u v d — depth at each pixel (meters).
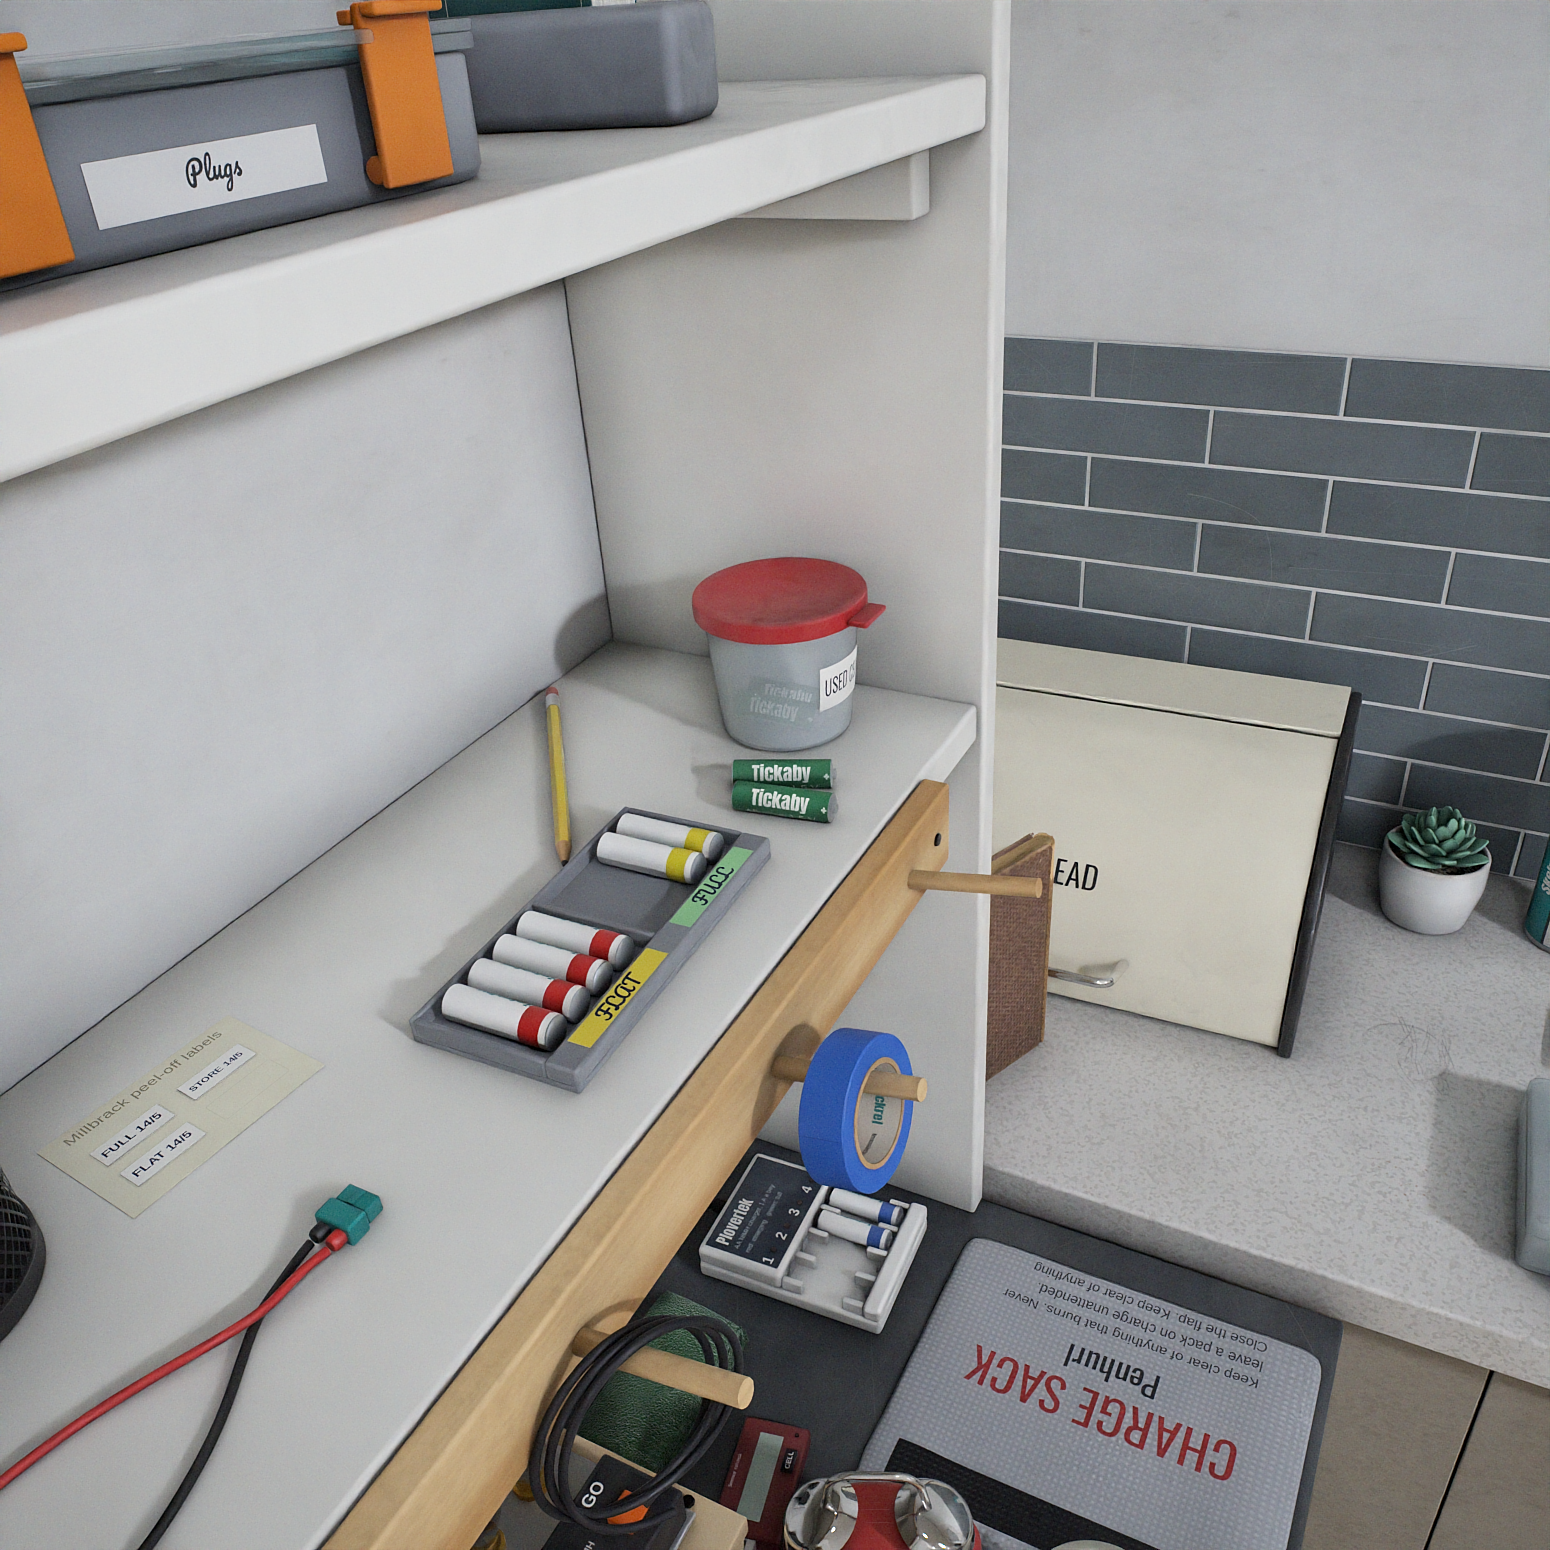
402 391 0.614
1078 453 1.162
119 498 0.496
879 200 0.580
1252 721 1.064
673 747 0.690
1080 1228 0.916
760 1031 0.502
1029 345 1.133
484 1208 0.437
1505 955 1.077
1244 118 0.977
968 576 0.674
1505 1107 0.939
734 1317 0.859
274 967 0.554
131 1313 0.409
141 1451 0.369
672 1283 0.884
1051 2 0.998
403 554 0.636
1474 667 1.092
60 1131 0.479
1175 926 1.005
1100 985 1.000
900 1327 0.844
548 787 0.664
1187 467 1.122
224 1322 0.405
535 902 0.563
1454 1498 0.907
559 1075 0.478
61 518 0.476
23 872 0.490
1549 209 0.916
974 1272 0.870
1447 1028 1.011
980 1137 0.887
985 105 0.560
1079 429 1.149
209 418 0.524
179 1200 0.448
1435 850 1.071
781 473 0.696
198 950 0.567
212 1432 0.370
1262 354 1.049
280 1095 0.488
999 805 1.068
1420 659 1.110
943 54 0.557
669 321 0.682
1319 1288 0.840
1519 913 1.121
